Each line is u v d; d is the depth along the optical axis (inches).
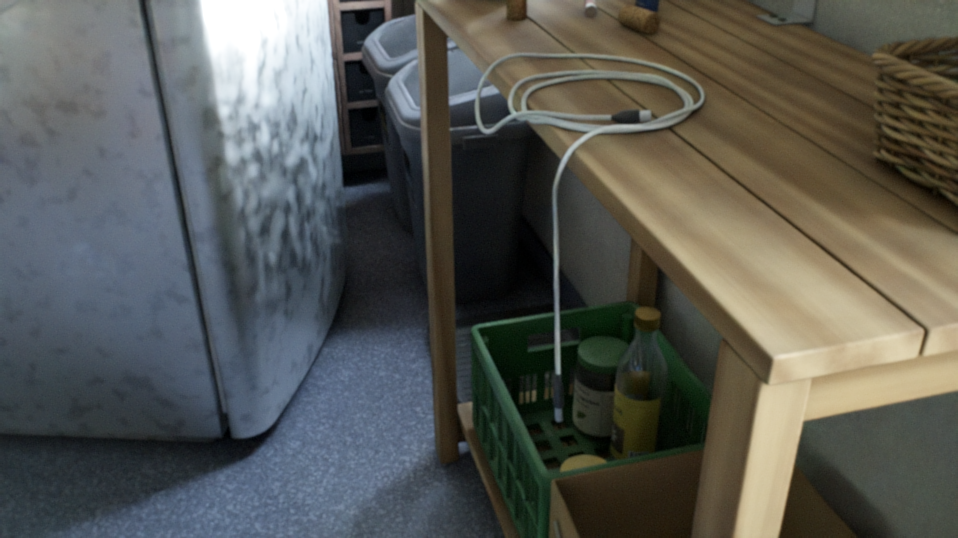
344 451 63.07
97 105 50.55
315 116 67.25
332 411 66.91
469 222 75.09
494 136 70.13
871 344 18.94
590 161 27.19
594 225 70.65
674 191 25.29
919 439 37.64
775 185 25.57
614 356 55.23
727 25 40.29
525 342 57.12
